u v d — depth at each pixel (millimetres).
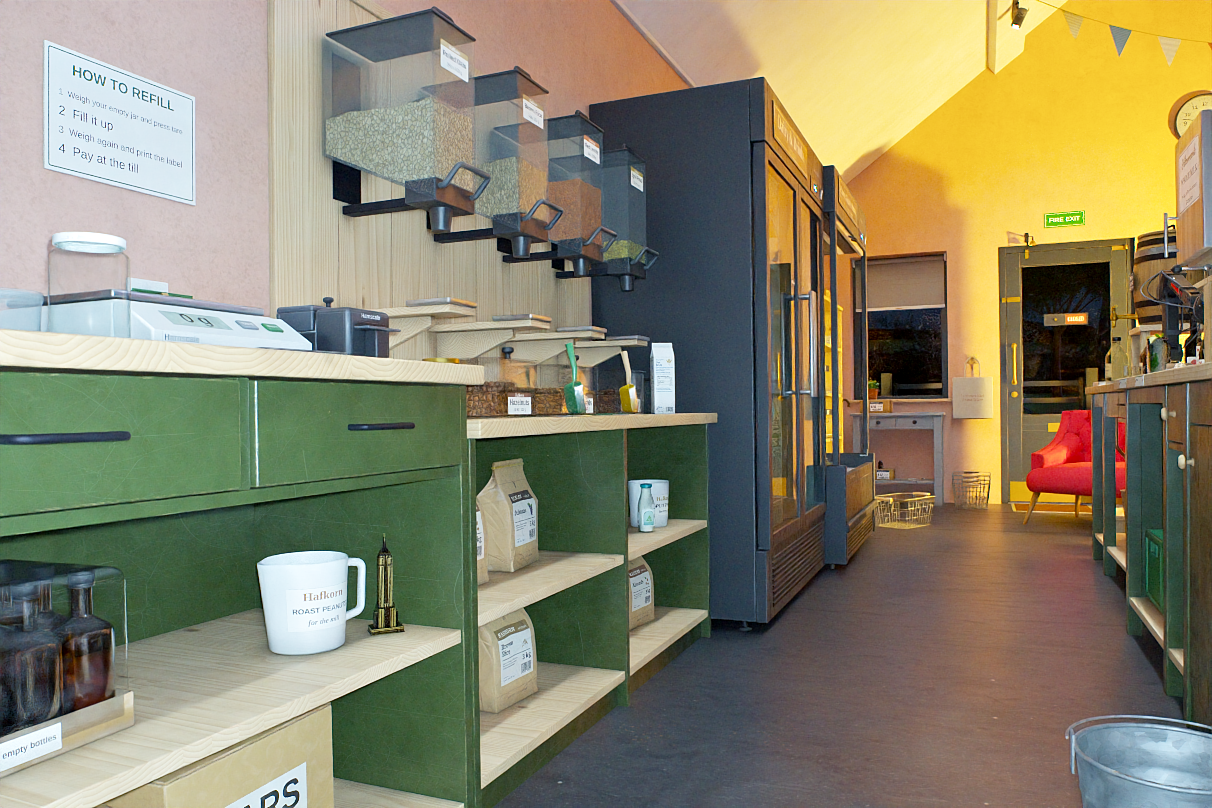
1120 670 2631
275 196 1839
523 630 2183
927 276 7524
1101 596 3653
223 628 1608
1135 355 4417
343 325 1376
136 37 1554
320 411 1242
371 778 1672
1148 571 2994
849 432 7639
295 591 1415
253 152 1811
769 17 4478
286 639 1421
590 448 2424
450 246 2450
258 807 1272
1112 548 4024
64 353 864
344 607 1481
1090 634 3053
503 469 2206
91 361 891
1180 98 6631
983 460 7217
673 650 2837
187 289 1657
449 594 1598
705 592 3111
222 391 1081
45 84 1393
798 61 5092
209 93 1706
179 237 1640
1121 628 3125
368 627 1576
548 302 3002
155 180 1586
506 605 1799
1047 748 2045
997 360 7167
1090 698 2387
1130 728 1464
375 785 1669
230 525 1723
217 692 1235
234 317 1281
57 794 899
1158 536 2997
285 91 1866
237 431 1102
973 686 2514
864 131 6758
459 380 1528
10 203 1347
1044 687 2490
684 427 3135
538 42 2998
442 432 1524
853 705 2374
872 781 1886
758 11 4367
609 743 2130
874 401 7274
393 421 1397
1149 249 4185
